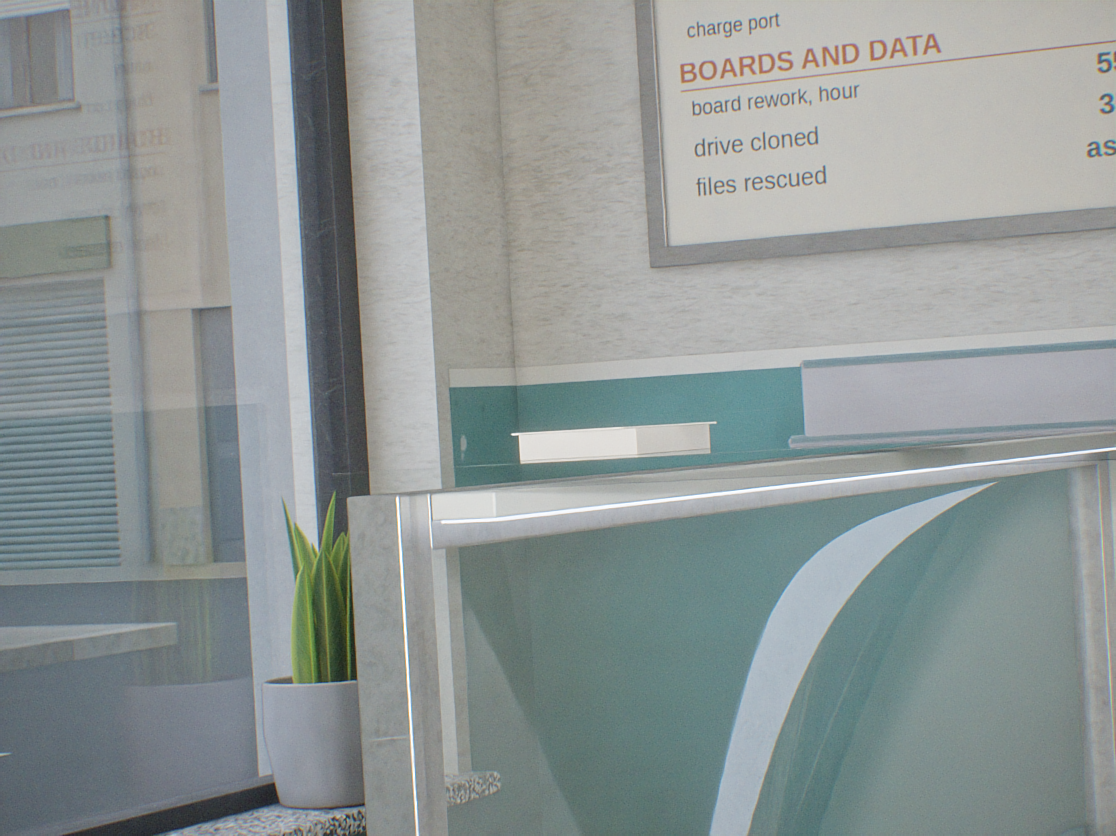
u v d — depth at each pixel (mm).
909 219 3252
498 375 3454
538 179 3476
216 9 3502
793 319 3329
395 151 3335
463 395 3375
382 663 1152
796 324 3327
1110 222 3140
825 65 3294
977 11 3209
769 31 3325
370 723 1155
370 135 3350
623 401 3430
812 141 3304
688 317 3389
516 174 3489
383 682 1152
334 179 3326
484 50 3470
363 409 3357
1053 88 3171
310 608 3096
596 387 3446
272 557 3485
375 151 3348
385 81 3339
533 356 3485
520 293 3491
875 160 3269
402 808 1149
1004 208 3201
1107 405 1088
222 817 3047
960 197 3224
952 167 3227
